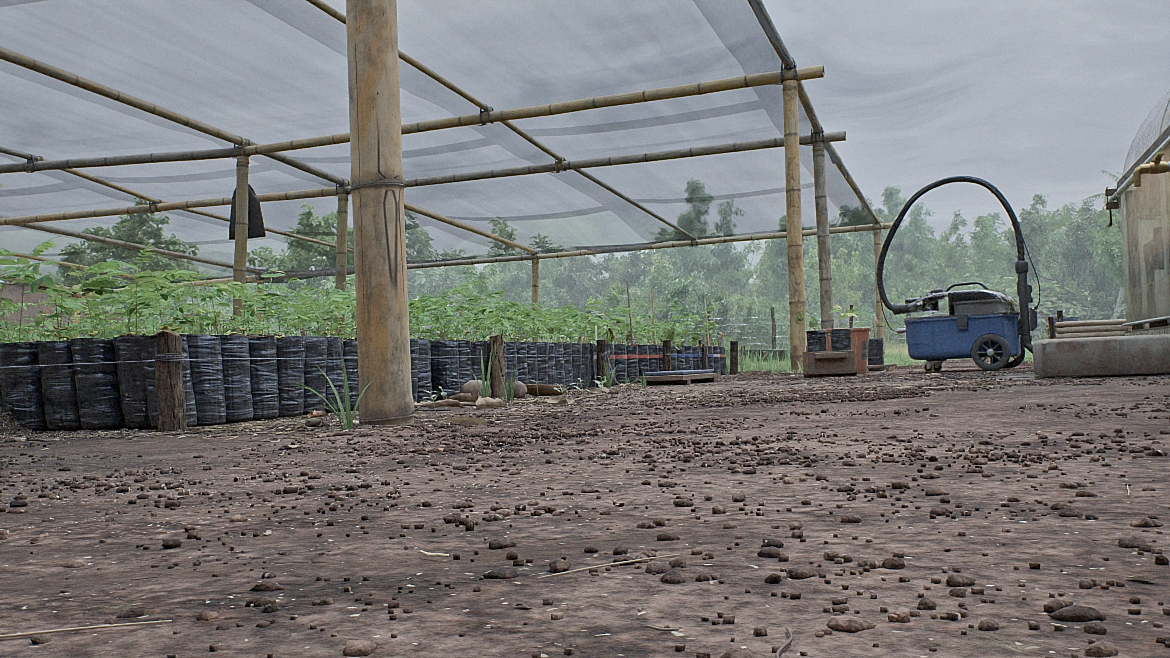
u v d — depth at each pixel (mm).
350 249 14310
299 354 2418
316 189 10195
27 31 5978
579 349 4204
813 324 4837
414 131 7978
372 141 1904
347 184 10173
